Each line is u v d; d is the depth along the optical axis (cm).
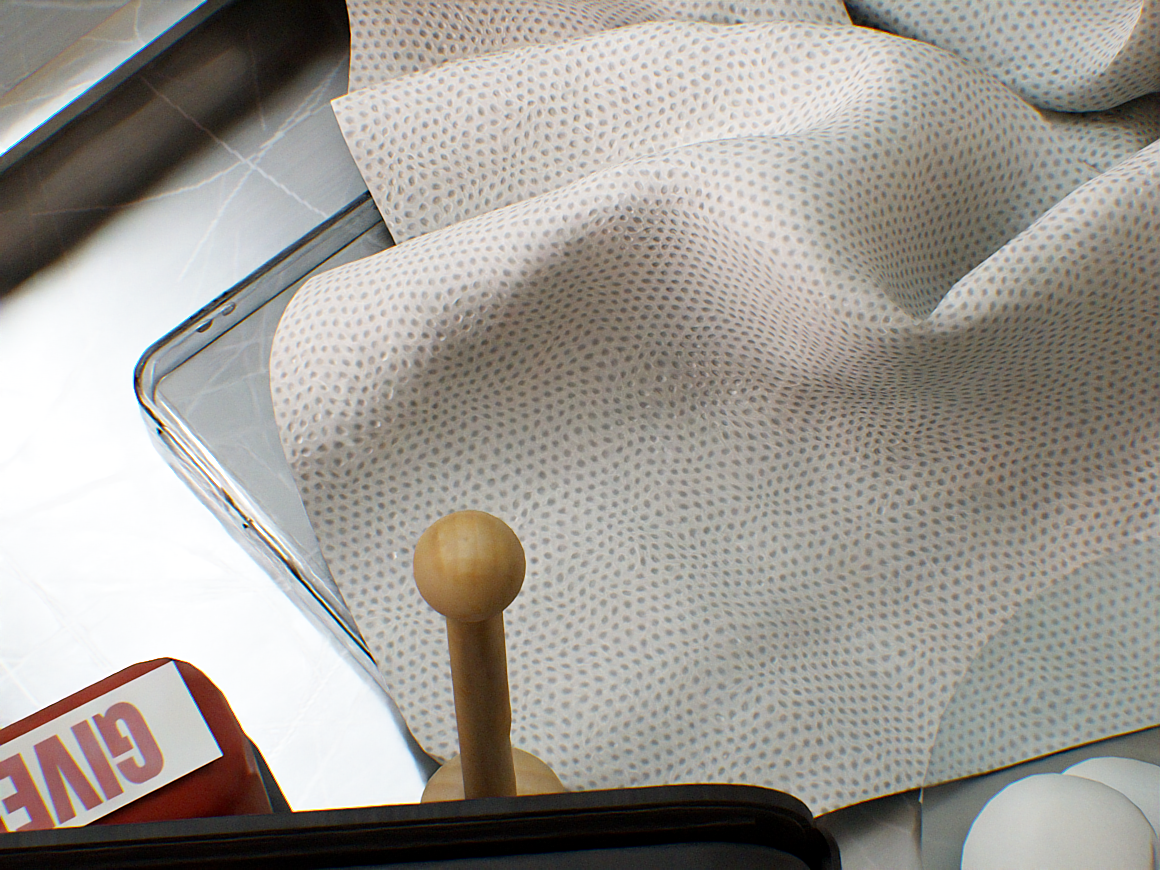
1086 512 43.5
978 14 45.2
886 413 42.7
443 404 42.4
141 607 43.7
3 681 43.2
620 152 44.0
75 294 46.1
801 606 43.0
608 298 42.0
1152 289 40.7
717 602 42.4
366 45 46.6
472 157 44.1
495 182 44.4
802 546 43.4
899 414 42.7
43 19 48.2
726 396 43.2
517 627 42.2
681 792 24.4
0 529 44.3
